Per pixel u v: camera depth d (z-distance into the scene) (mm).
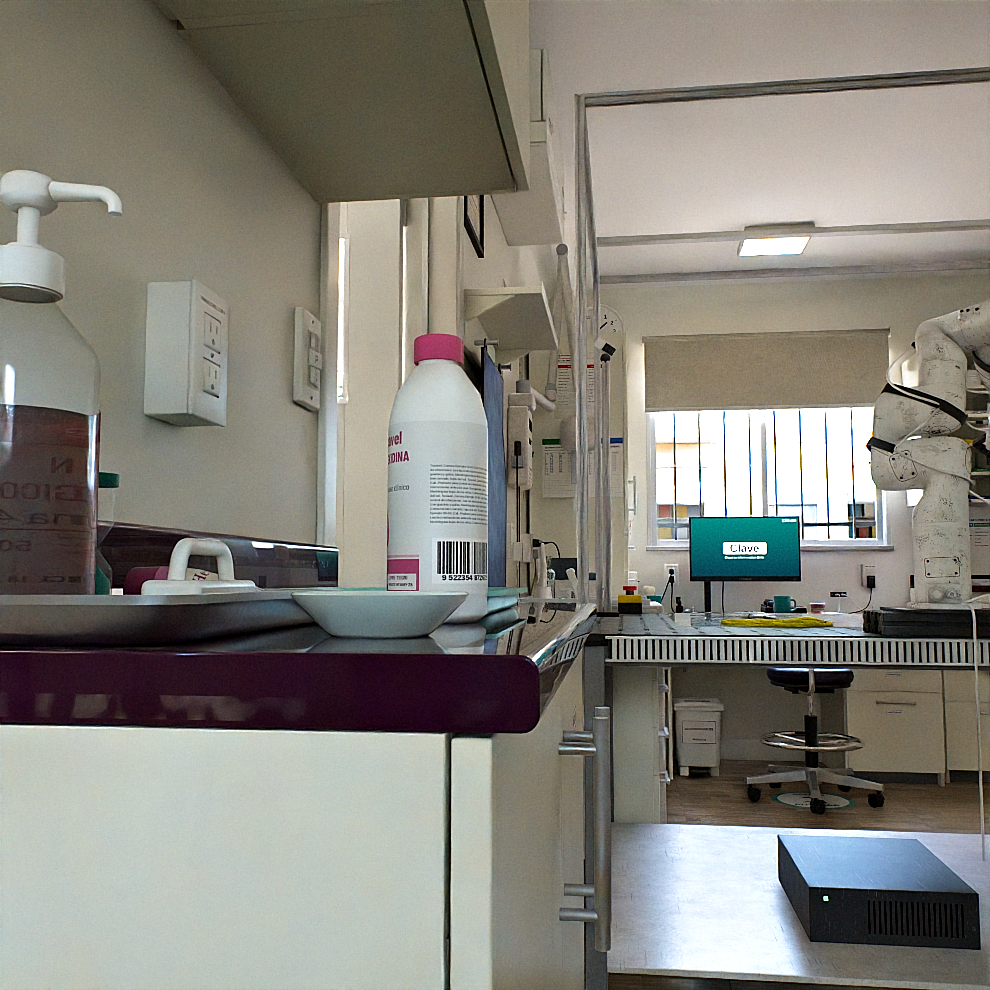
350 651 387
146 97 823
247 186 1045
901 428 1852
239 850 377
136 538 726
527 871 498
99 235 746
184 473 887
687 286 5244
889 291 5162
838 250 4674
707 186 3912
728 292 5260
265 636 489
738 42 2863
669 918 2024
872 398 5089
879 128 3409
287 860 375
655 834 2690
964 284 5105
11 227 638
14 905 387
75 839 386
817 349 5146
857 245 4604
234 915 376
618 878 2295
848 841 2230
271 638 472
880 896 1882
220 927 376
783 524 4886
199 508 918
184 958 377
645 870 2358
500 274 3273
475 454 634
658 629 1942
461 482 626
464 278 2508
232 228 1003
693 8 2692
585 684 1786
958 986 1695
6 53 635
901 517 5066
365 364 2326
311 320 1219
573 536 4023
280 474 1137
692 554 4932
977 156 3634
